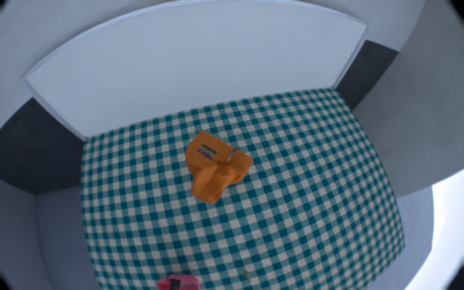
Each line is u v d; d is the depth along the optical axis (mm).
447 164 496
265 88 846
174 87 673
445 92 425
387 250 451
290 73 777
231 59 620
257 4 408
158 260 493
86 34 296
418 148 878
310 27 520
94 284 849
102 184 628
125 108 678
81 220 1215
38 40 218
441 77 420
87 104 557
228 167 664
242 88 803
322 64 751
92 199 587
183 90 706
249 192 645
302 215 596
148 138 752
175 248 526
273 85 838
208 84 718
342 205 607
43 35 220
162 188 641
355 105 1625
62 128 660
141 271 458
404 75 855
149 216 581
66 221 1166
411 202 1298
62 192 1331
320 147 748
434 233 867
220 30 484
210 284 457
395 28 544
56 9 178
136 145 732
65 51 307
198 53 552
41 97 380
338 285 412
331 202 617
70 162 973
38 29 182
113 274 426
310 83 891
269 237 556
